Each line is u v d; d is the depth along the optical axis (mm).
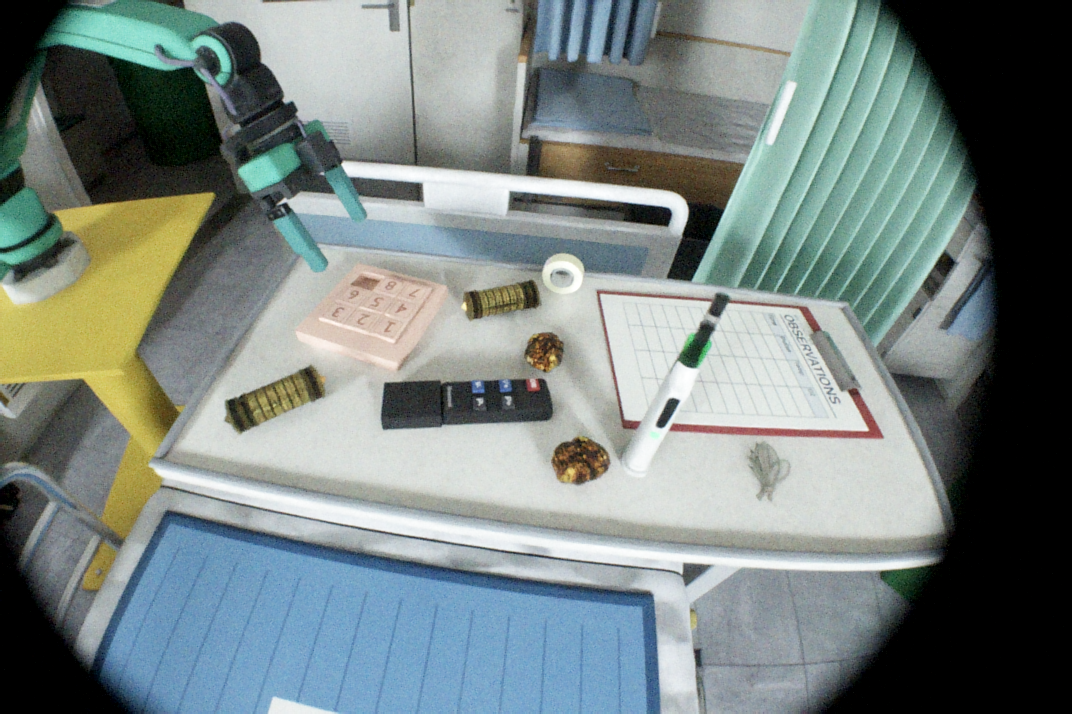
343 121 2255
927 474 433
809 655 1036
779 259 954
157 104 2670
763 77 2226
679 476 440
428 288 605
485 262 675
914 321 1478
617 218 1973
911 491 419
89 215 926
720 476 439
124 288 747
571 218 952
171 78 2542
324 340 537
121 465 1373
